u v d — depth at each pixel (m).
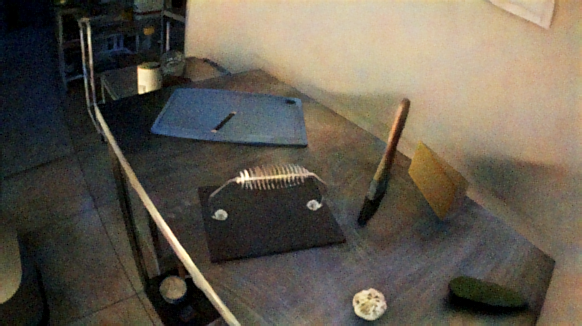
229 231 0.503
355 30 0.891
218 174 0.624
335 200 0.609
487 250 0.538
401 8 0.759
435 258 0.514
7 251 1.006
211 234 0.492
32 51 3.917
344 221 0.566
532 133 0.594
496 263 0.512
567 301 0.569
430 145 0.820
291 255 0.491
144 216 1.404
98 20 1.968
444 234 0.565
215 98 0.865
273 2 1.103
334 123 0.857
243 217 0.532
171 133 0.702
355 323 0.404
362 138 0.814
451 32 0.680
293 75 1.140
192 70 1.338
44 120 2.387
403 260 0.506
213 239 0.485
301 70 1.104
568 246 0.561
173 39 4.569
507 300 0.412
